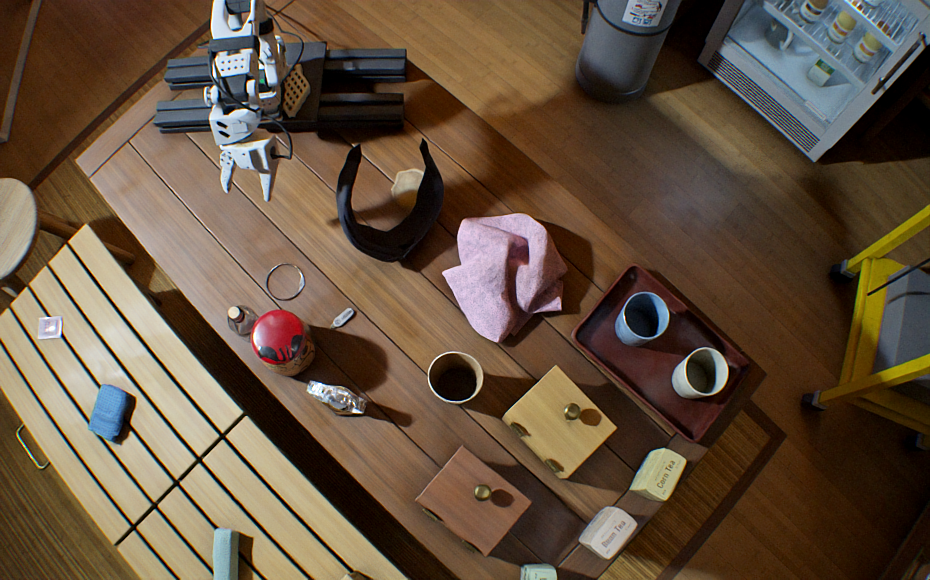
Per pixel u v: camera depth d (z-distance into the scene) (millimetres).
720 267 1779
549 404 894
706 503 1611
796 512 1600
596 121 1893
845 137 1902
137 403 1242
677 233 1804
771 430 1660
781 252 1794
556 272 968
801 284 1769
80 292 1301
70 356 1264
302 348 888
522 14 1994
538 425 887
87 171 1048
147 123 1074
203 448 1221
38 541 1556
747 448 1648
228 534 1138
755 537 1585
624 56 1692
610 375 964
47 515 1576
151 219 1024
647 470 872
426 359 969
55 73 1949
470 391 951
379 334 978
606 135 1881
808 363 1708
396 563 1424
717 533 1590
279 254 1009
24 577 1525
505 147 1059
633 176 1848
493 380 961
